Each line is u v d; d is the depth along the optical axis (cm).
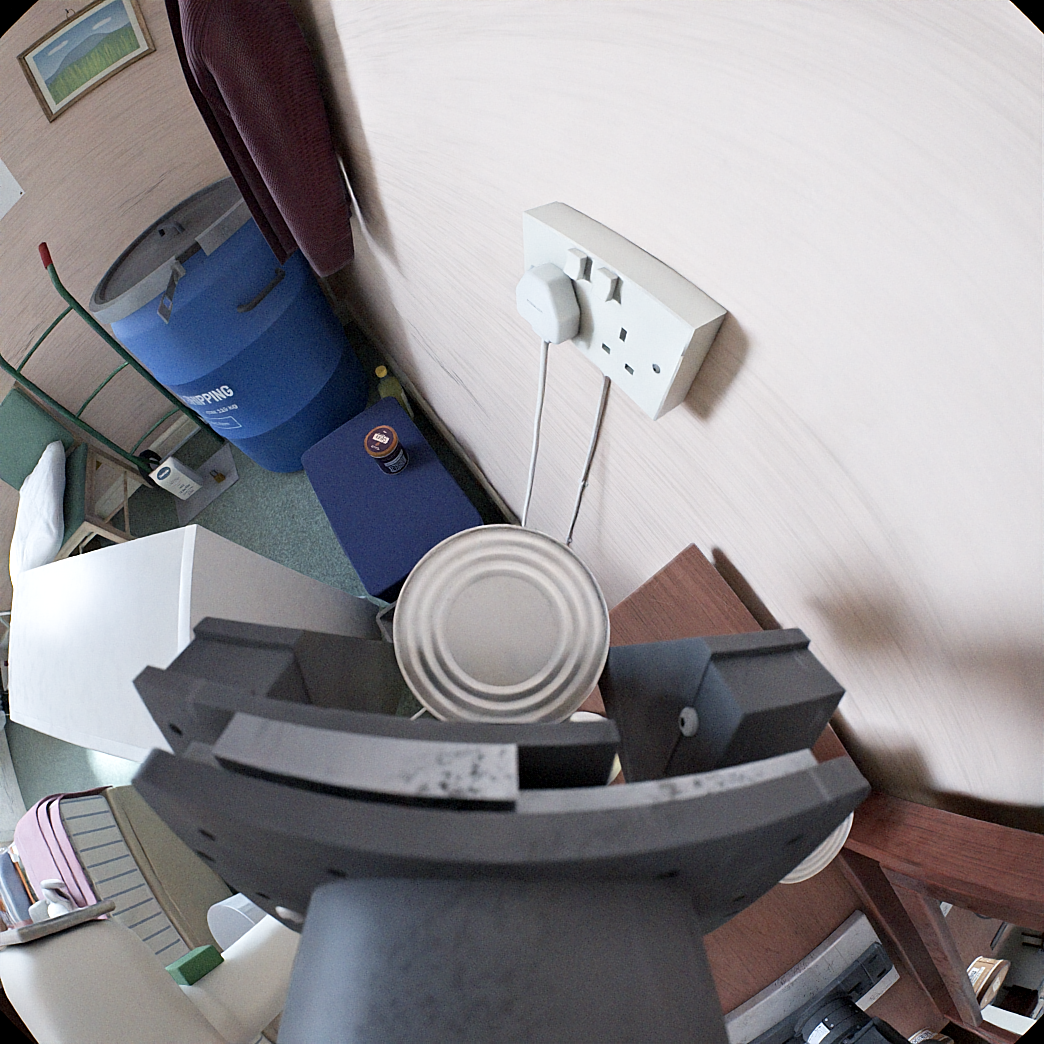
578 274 20.9
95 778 90.0
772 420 20.3
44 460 74.3
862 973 13.5
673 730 7.7
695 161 13.0
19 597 42.0
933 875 9.9
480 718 12.9
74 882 32.2
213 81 19.9
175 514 131.1
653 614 30.9
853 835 18.7
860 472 16.4
